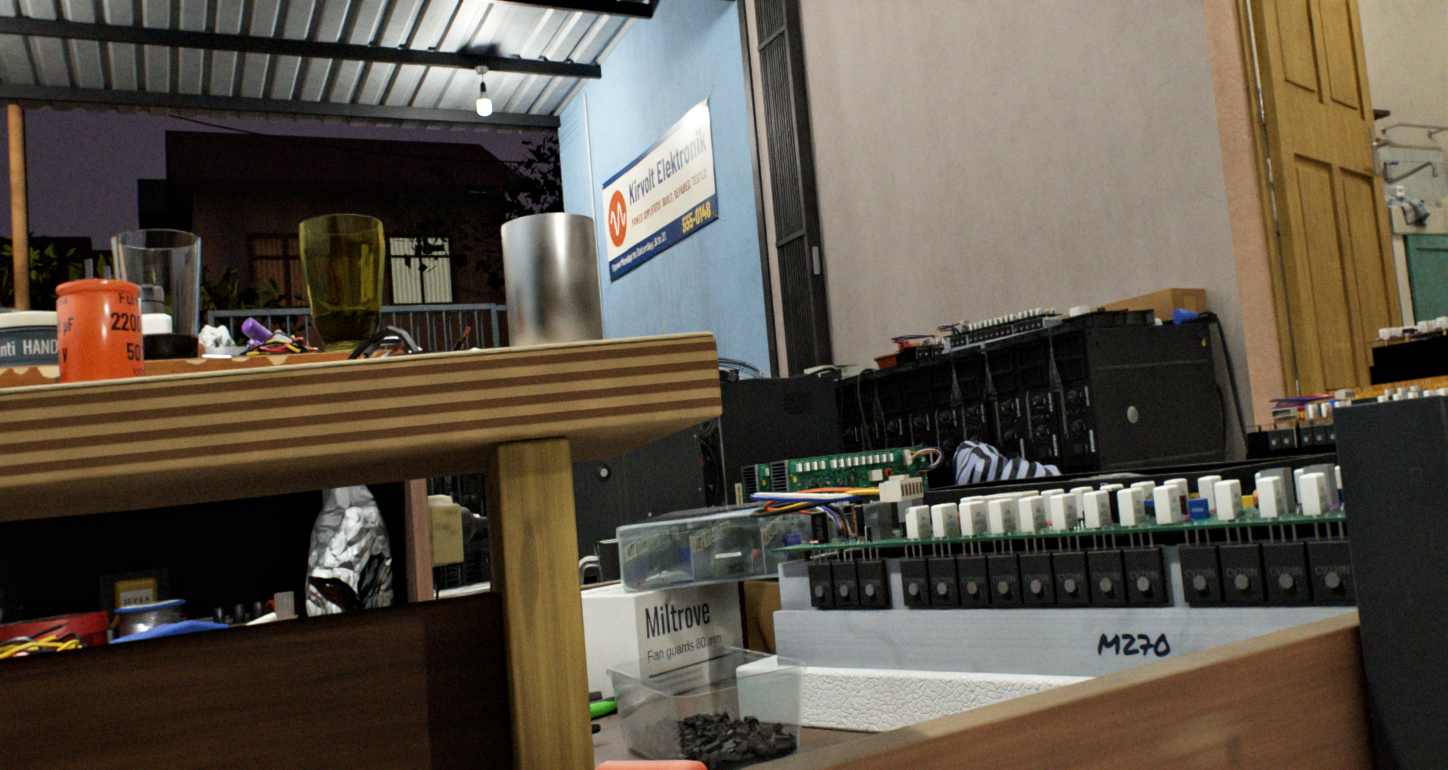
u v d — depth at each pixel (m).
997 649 0.685
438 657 0.387
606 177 8.087
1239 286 3.425
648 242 7.425
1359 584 0.434
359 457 0.334
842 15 5.282
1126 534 0.728
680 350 0.331
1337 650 0.434
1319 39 3.888
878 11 5.023
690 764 0.594
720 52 6.411
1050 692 0.381
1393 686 0.424
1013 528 0.706
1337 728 0.429
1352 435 0.434
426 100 8.296
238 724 0.370
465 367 0.316
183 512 1.388
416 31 7.211
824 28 5.426
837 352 5.450
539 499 0.336
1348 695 0.434
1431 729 0.412
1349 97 4.049
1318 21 3.902
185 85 7.521
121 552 1.352
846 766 0.324
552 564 0.335
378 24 7.096
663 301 7.281
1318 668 0.427
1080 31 3.949
